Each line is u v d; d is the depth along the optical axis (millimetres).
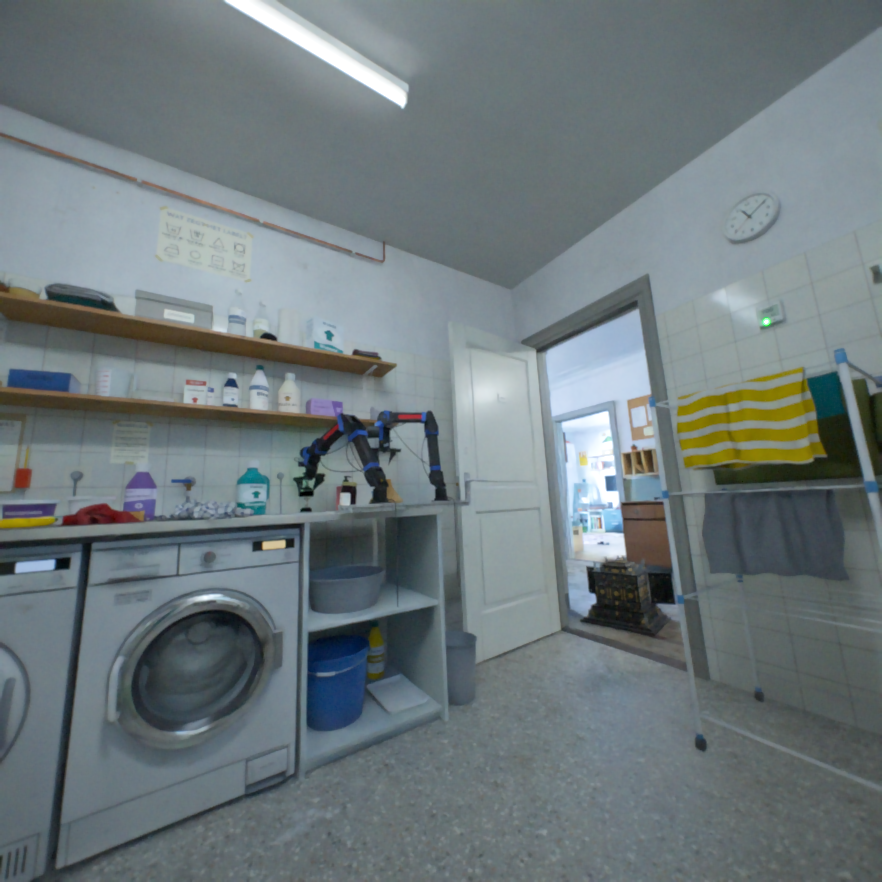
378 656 1902
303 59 1516
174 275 1884
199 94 1628
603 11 1405
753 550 1336
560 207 2348
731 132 1902
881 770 1218
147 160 1904
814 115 1641
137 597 1148
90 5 1330
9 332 1530
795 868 917
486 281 3102
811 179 1637
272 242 2183
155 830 1104
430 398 2602
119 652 1111
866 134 1505
